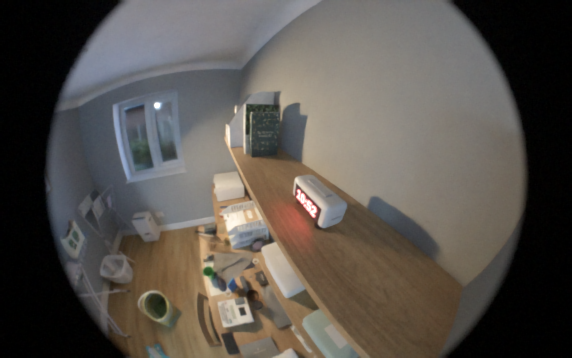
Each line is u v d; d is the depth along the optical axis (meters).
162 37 0.403
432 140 0.179
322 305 0.147
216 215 1.390
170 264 1.307
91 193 0.721
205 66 1.196
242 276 0.806
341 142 0.408
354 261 0.210
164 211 1.684
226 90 1.479
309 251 0.233
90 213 0.633
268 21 0.523
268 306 0.658
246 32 0.656
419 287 0.131
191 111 1.386
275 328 0.536
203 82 1.294
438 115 0.154
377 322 0.103
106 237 0.865
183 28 0.411
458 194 0.137
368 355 0.060
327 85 0.401
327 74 0.387
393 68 0.205
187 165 1.642
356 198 0.388
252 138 0.591
